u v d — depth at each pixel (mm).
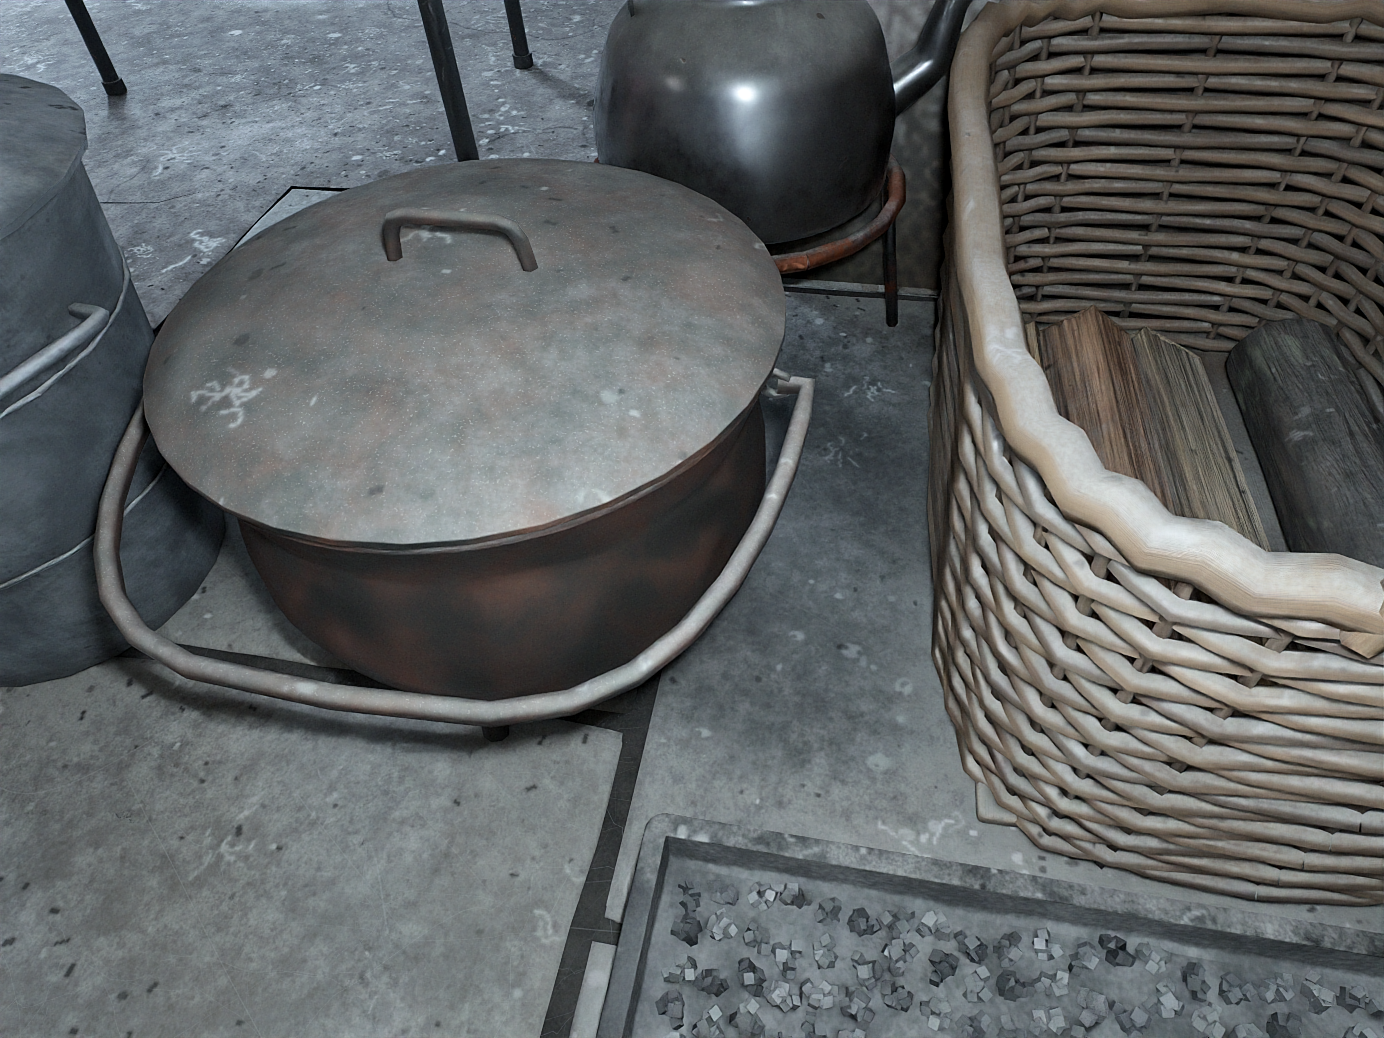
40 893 503
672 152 555
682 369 388
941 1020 423
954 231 497
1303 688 318
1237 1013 434
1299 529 570
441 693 447
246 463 364
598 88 597
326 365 386
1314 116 633
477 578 384
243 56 1288
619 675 353
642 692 580
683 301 415
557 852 509
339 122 1131
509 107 1140
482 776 541
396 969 470
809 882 481
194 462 374
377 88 1194
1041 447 318
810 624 605
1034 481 348
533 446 359
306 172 1047
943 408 550
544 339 389
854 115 556
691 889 470
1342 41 603
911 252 819
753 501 477
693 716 562
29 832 527
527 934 480
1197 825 414
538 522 349
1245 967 447
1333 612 272
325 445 363
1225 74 627
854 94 550
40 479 497
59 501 513
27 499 498
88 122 1161
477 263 426
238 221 979
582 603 410
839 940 463
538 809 526
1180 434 611
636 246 439
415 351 385
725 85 528
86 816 533
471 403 370
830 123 548
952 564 487
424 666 423
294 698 358
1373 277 655
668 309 410
